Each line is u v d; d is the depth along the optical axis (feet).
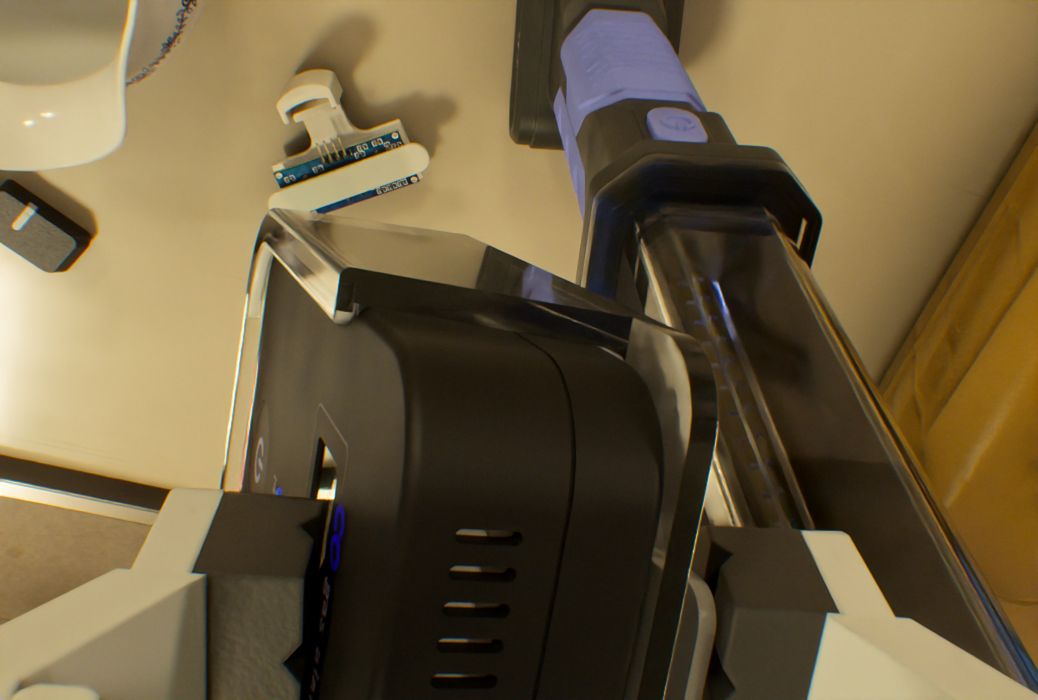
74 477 1.715
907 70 1.370
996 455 1.365
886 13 1.331
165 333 1.480
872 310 1.547
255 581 0.334
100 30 1.228
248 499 0.371
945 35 1.351
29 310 1.448
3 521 4.934
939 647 0.330
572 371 0.325
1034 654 1.575
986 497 1.398
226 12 1.272
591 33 1.068
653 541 0.319
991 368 1.341
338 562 0.352
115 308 1.456
